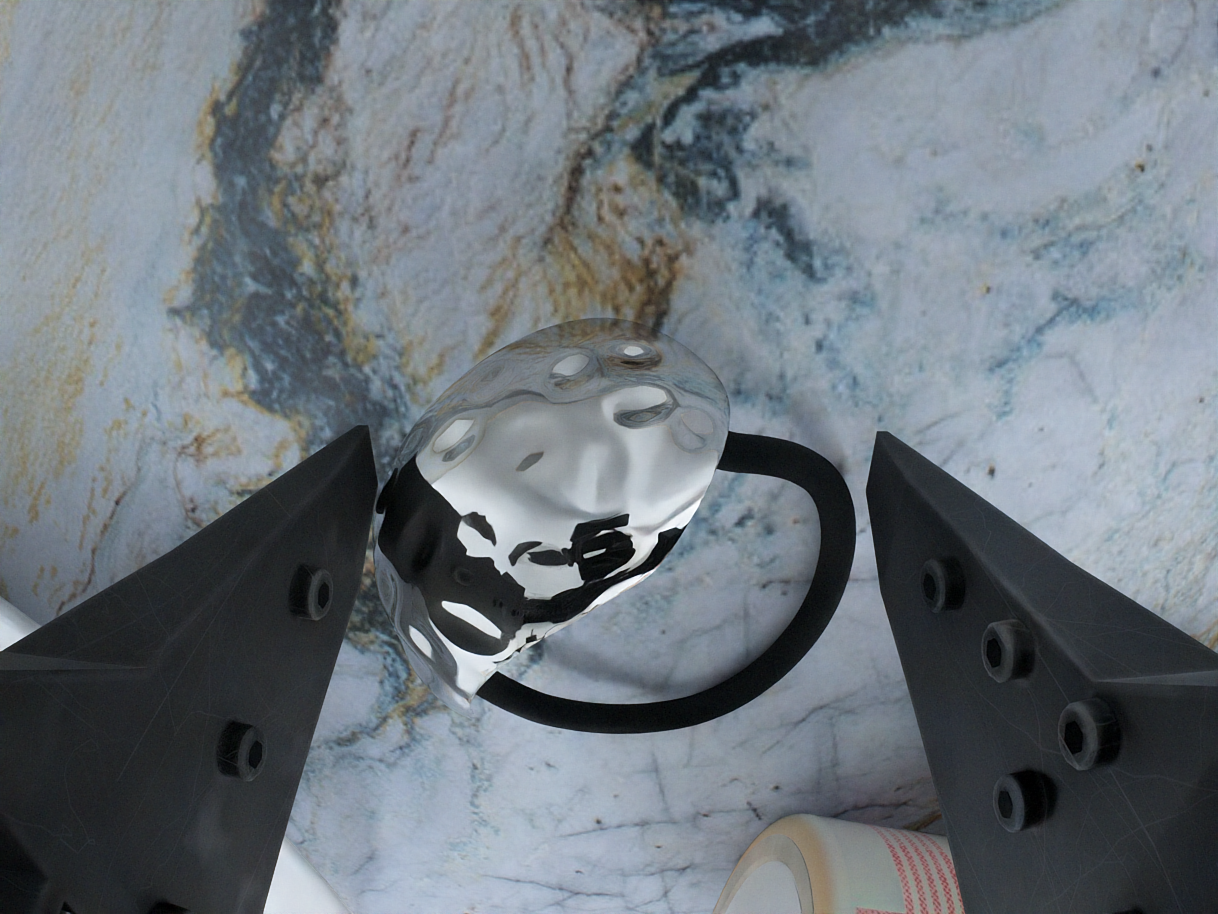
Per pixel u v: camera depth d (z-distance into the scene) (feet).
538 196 0.379
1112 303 0.377
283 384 0.431
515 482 0.355
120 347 0.428
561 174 0.373
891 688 0.493
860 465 0.427
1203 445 0.405
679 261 0.388
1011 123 0.345
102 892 0.216
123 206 0.392
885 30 0.333
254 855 0.309
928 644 0.348
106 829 0.221
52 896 0.191
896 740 0.512
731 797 0.545
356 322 0.413
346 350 0.420
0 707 0.181
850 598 0.465
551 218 0.383
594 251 0.389
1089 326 0.383
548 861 0.591
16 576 0.513
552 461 0.353
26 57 0.357
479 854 0.594
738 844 0.567
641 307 0.399
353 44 0.352
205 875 0.274
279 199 0.387
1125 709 0.221
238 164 0.380
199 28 0.350
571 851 0.583
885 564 0.388
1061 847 0.250
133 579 0.286
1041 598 0.278
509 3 0.340
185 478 0.463
